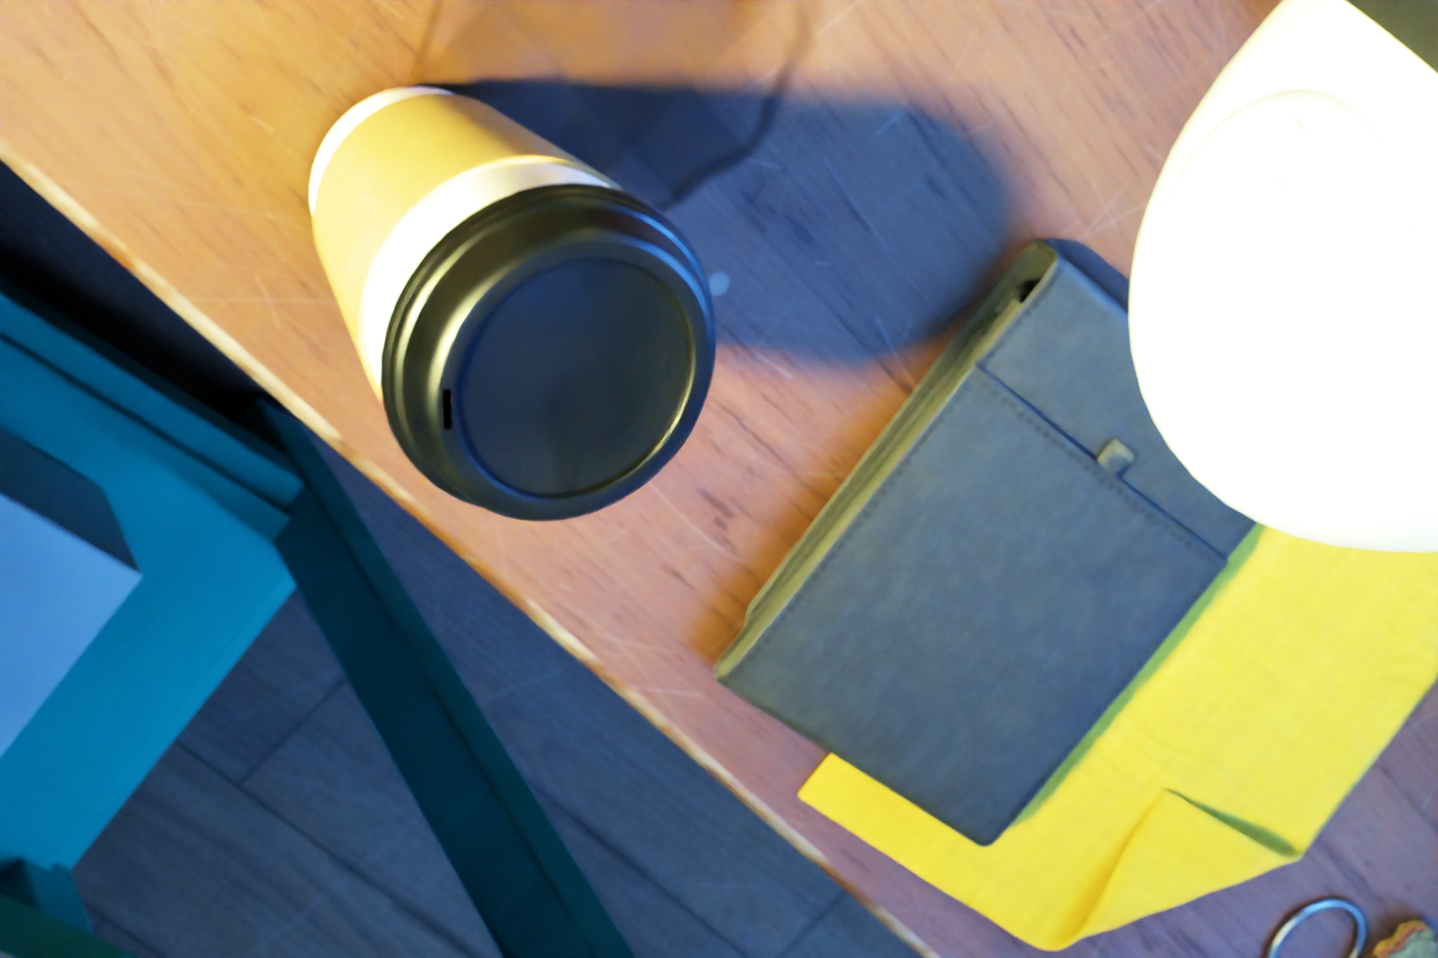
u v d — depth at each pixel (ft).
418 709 4.282
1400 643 2.486
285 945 5.927
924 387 2.124
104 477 4.684
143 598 4.824
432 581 5.654
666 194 1.954
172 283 1.827
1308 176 1.059
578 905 3.830
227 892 5.799
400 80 1.829
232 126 1.794
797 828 2.287
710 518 2.102
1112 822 2.437
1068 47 2.040
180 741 5.577
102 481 4.686
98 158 1.766
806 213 2.011
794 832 2.290
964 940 2.432
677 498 2.080
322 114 1.816
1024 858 2.410
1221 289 1.087
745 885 6.408
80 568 4.371
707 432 2.064
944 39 1.992
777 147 1.975
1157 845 2.452
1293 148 1.067
